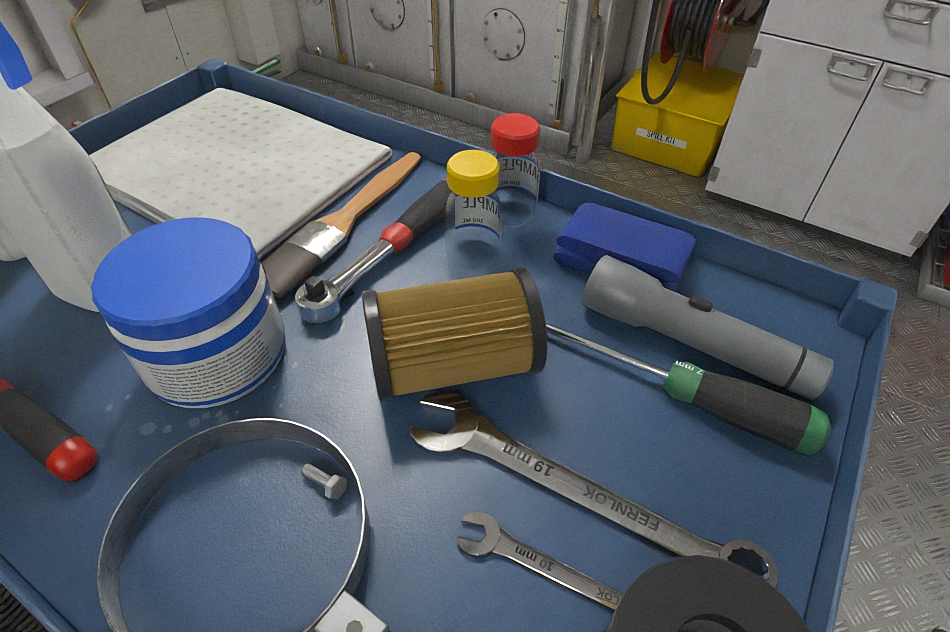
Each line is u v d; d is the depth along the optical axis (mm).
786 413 368
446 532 346
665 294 429
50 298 475
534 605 319
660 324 429
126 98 2064
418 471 372
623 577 328
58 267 428
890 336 1612
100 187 415
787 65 1595
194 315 345
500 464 373
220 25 2265
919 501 1285
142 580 326
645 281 431
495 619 314
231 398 403
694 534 340
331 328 453
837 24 1474
